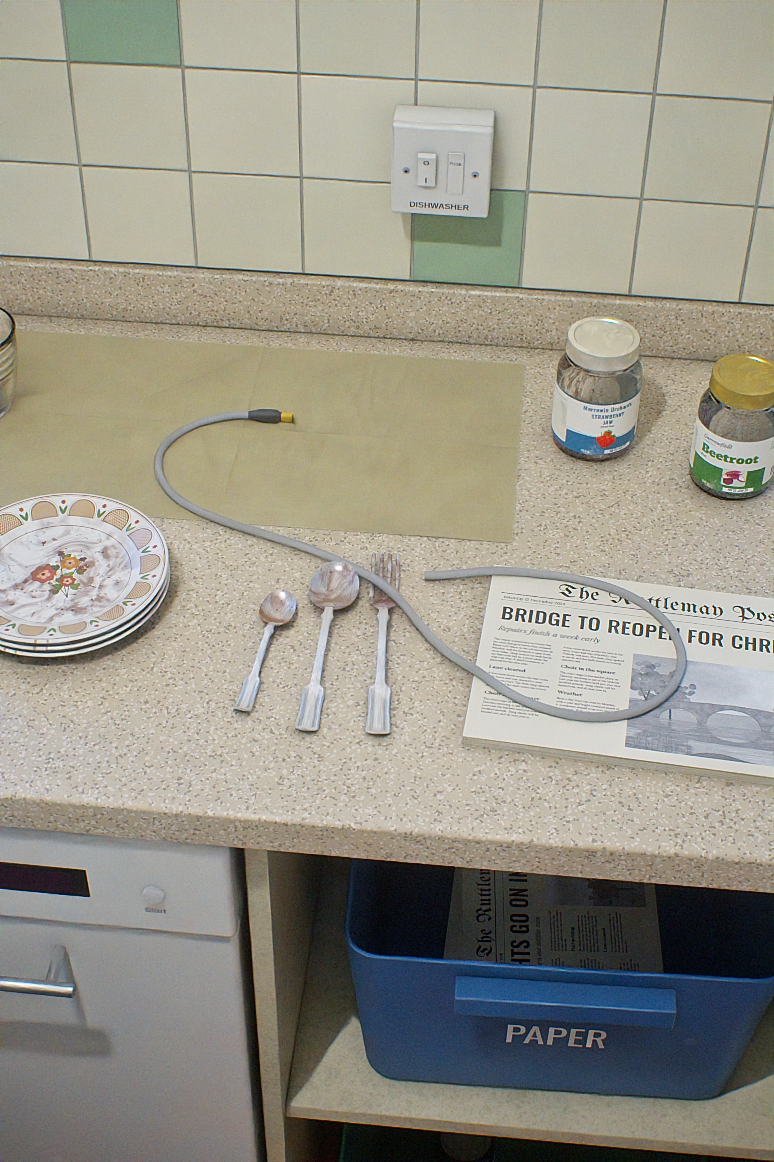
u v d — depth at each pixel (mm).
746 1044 1468
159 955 1350
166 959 1353
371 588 1370
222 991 1375
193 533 1421
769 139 1462
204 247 1593
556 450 1509
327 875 1720
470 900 1660
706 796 1218
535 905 1656
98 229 1590
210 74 1473
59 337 1627
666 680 1290
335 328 1630
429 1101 1533
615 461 1499
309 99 1480
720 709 1268
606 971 1379
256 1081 1520
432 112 1462
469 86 1457
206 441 1511
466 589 1375
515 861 1202
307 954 1637
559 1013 1381
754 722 1259
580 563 1400
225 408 1547
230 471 1480
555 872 1206
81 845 1253
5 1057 1481
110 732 1256
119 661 1310
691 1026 1432
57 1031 1443
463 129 1442
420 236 1562
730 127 1458
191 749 1245
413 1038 1483
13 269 1620
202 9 1433
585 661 1304
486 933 1631
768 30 1395
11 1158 1606
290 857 1423
